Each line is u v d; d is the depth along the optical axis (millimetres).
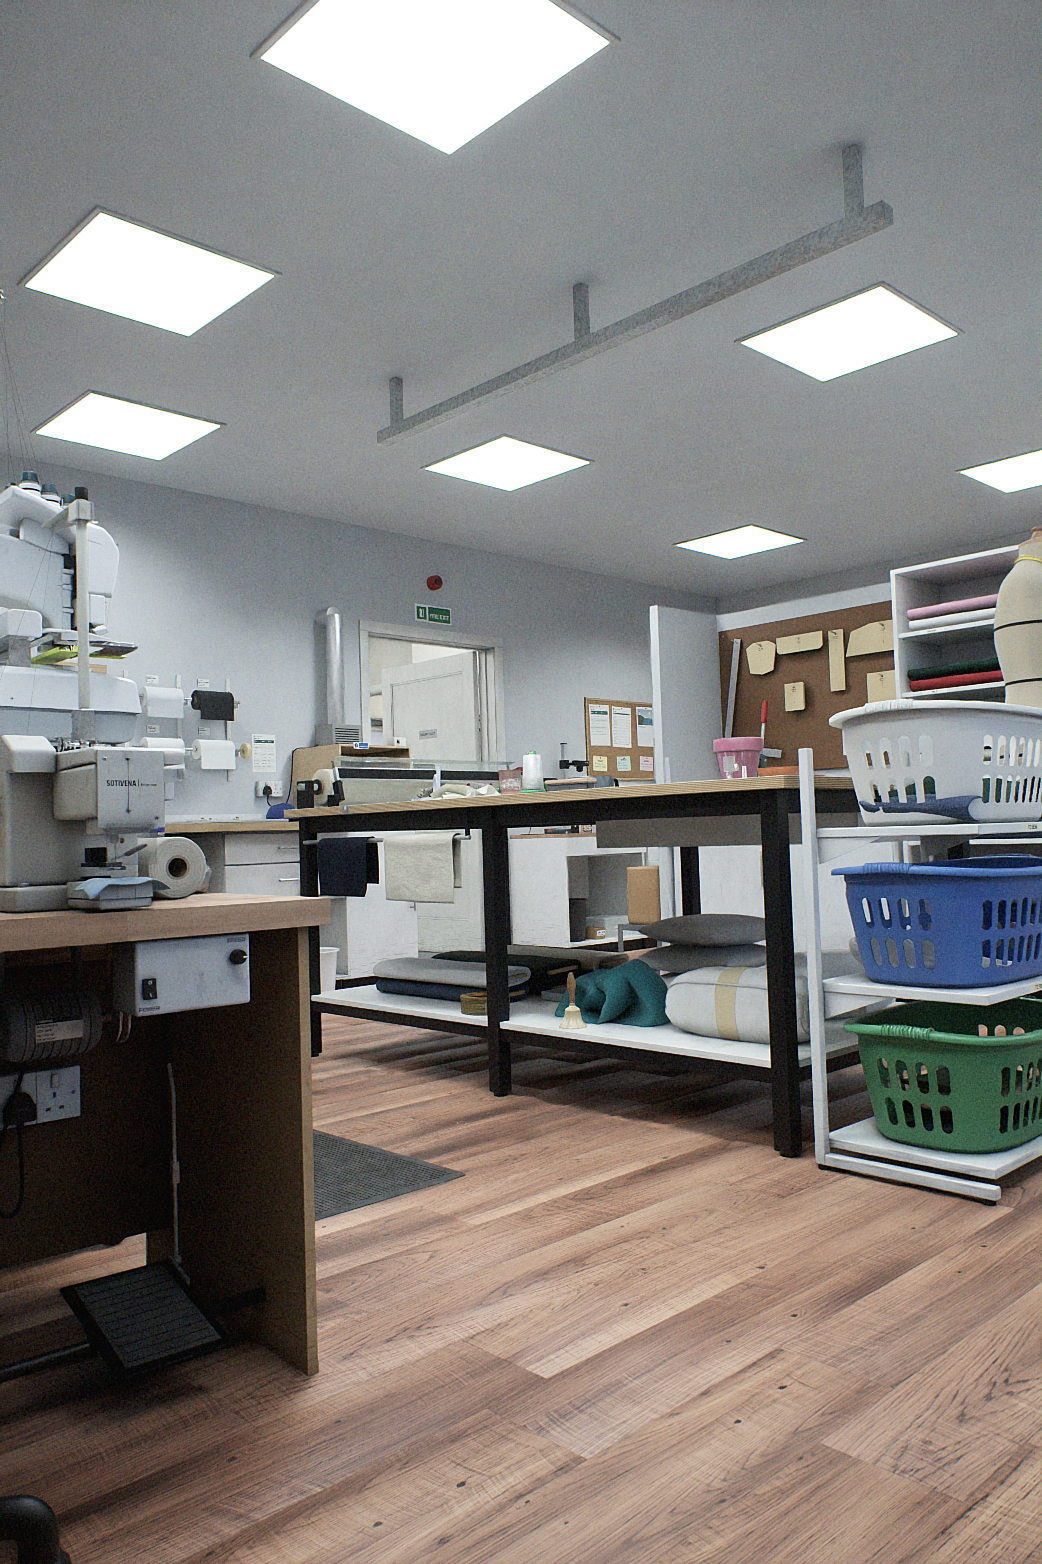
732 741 3207
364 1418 1577
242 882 5555
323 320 4186
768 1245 2183
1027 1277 1992
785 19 2702
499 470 5931
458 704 7829
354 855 3968
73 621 2535
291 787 6495
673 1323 1850
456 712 7843
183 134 3067
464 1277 2071
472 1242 2249
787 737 5848
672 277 3944
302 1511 1362
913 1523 1302
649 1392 1625
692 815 2981
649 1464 1440
